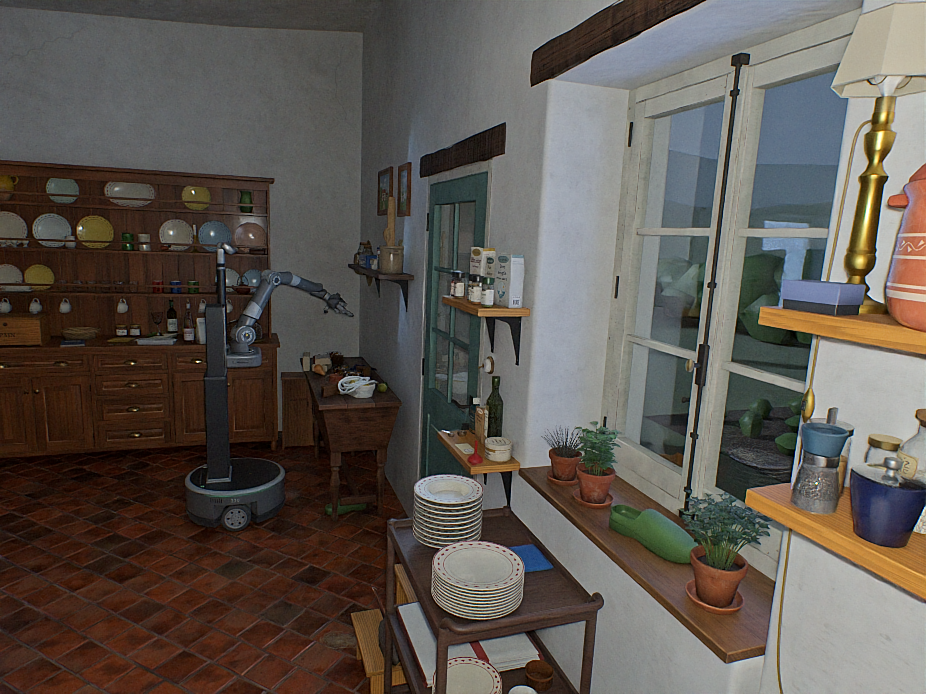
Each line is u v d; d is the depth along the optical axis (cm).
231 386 482.3
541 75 203.2
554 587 180.4
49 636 267.8
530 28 212.1
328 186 527.1
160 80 472.5
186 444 479.5
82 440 455.3
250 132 499.6
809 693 117.7
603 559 174.6
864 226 95.7
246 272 516.1
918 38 86.6
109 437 461.2
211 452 368.6
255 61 491.1
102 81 460.6
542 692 183.7
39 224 462.4
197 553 340.2
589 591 182.3
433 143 325.2
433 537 196.5
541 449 224.6
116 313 491.9
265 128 502.6
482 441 246.1
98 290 480.3
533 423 221.4
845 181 100.2
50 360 438.8
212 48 479.7
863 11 104.4
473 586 160.7
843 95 100.4
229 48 483.5
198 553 340.3
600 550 176.0
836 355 110.6
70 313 481.5
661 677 150.6
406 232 384.5
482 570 170.4
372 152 483.4
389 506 410.0
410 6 364.2
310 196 523.9
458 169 288.7
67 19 446.6
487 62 250.5
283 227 521.6
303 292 537.0
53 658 254.2
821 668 115.2
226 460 372.3
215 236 503.4
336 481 378.1
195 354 469.3
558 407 223.6
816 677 116.2
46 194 442.9
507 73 231.5
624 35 159.1
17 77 443.6
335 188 529.3
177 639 268.8
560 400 223.3
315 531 370.7
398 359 412.5
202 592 305.0
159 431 471.6
